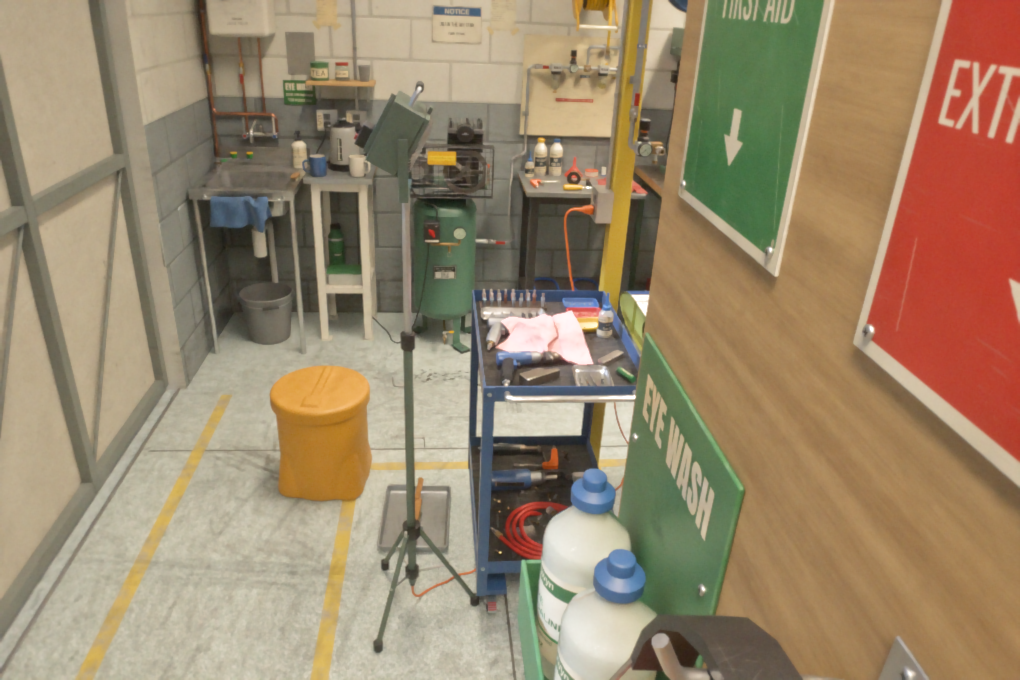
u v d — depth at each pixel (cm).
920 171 23.0
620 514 60.5
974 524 20.9
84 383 256.9
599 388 183.9
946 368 21.8
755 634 25.8
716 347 40.8
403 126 150.1
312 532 248.7
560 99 374.1
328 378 266.8
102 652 198.8
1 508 205.4
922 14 23.1
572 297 243.5
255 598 220.3
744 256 37.1
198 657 199.5
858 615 26.7
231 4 326.6
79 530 243.3
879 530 25.5
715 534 39.8
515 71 369.3
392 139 151.1
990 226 20.0
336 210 392.8
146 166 287.4
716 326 40.9
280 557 236.9
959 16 21.1
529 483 240.8
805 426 30.9
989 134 20.0
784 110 32.2
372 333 386.9
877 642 25.5
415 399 333.2
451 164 335.7
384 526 252.6
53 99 233.5
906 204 23.7
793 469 31.9
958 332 21.3
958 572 21.5
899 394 24.5
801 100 30.7
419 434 307.1
